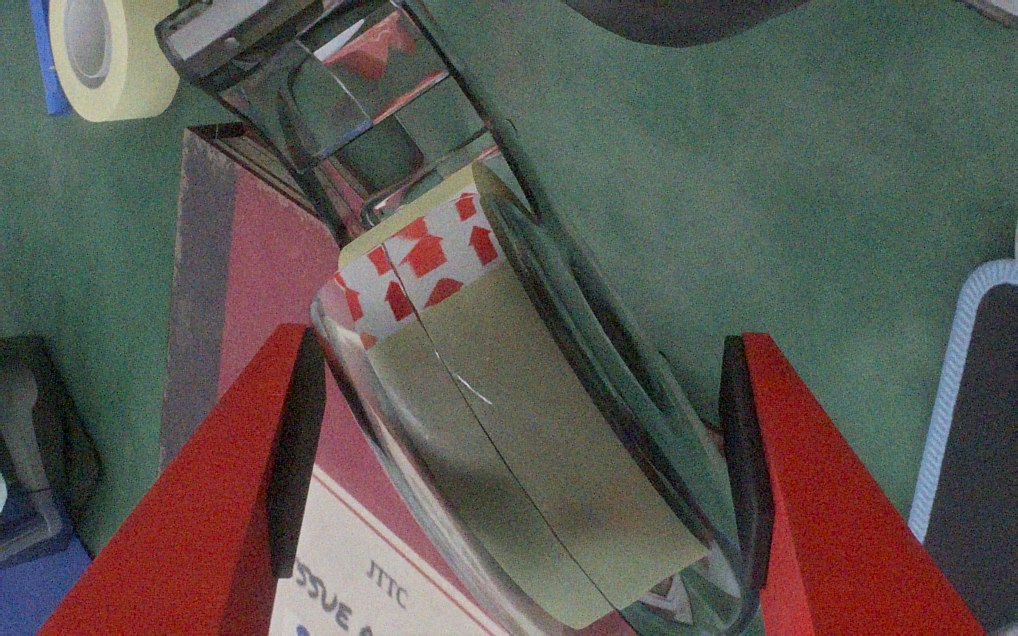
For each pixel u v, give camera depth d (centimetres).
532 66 38.0
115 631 13.7
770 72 32.4
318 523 44.4
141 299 55.7
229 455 16.2
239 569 14.6
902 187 30.4
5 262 64.5
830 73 31.3
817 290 32.4
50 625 13.7
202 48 18.7
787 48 32.0
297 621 46.2
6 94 61.9
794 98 32.1
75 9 52.2
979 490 29.7
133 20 49.5
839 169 31.5
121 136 55.0
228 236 45.9
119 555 14.6
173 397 50.0
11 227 63.5
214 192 46.1
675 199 35.0
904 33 29.8
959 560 30.3
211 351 47.7
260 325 45.2
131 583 14.3
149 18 49.8
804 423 16.9
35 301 62.7
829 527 15.2
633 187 36.0
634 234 36.2
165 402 50.5
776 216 32.9
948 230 29.7
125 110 51.2
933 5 29.3
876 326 31.4
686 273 35.1
